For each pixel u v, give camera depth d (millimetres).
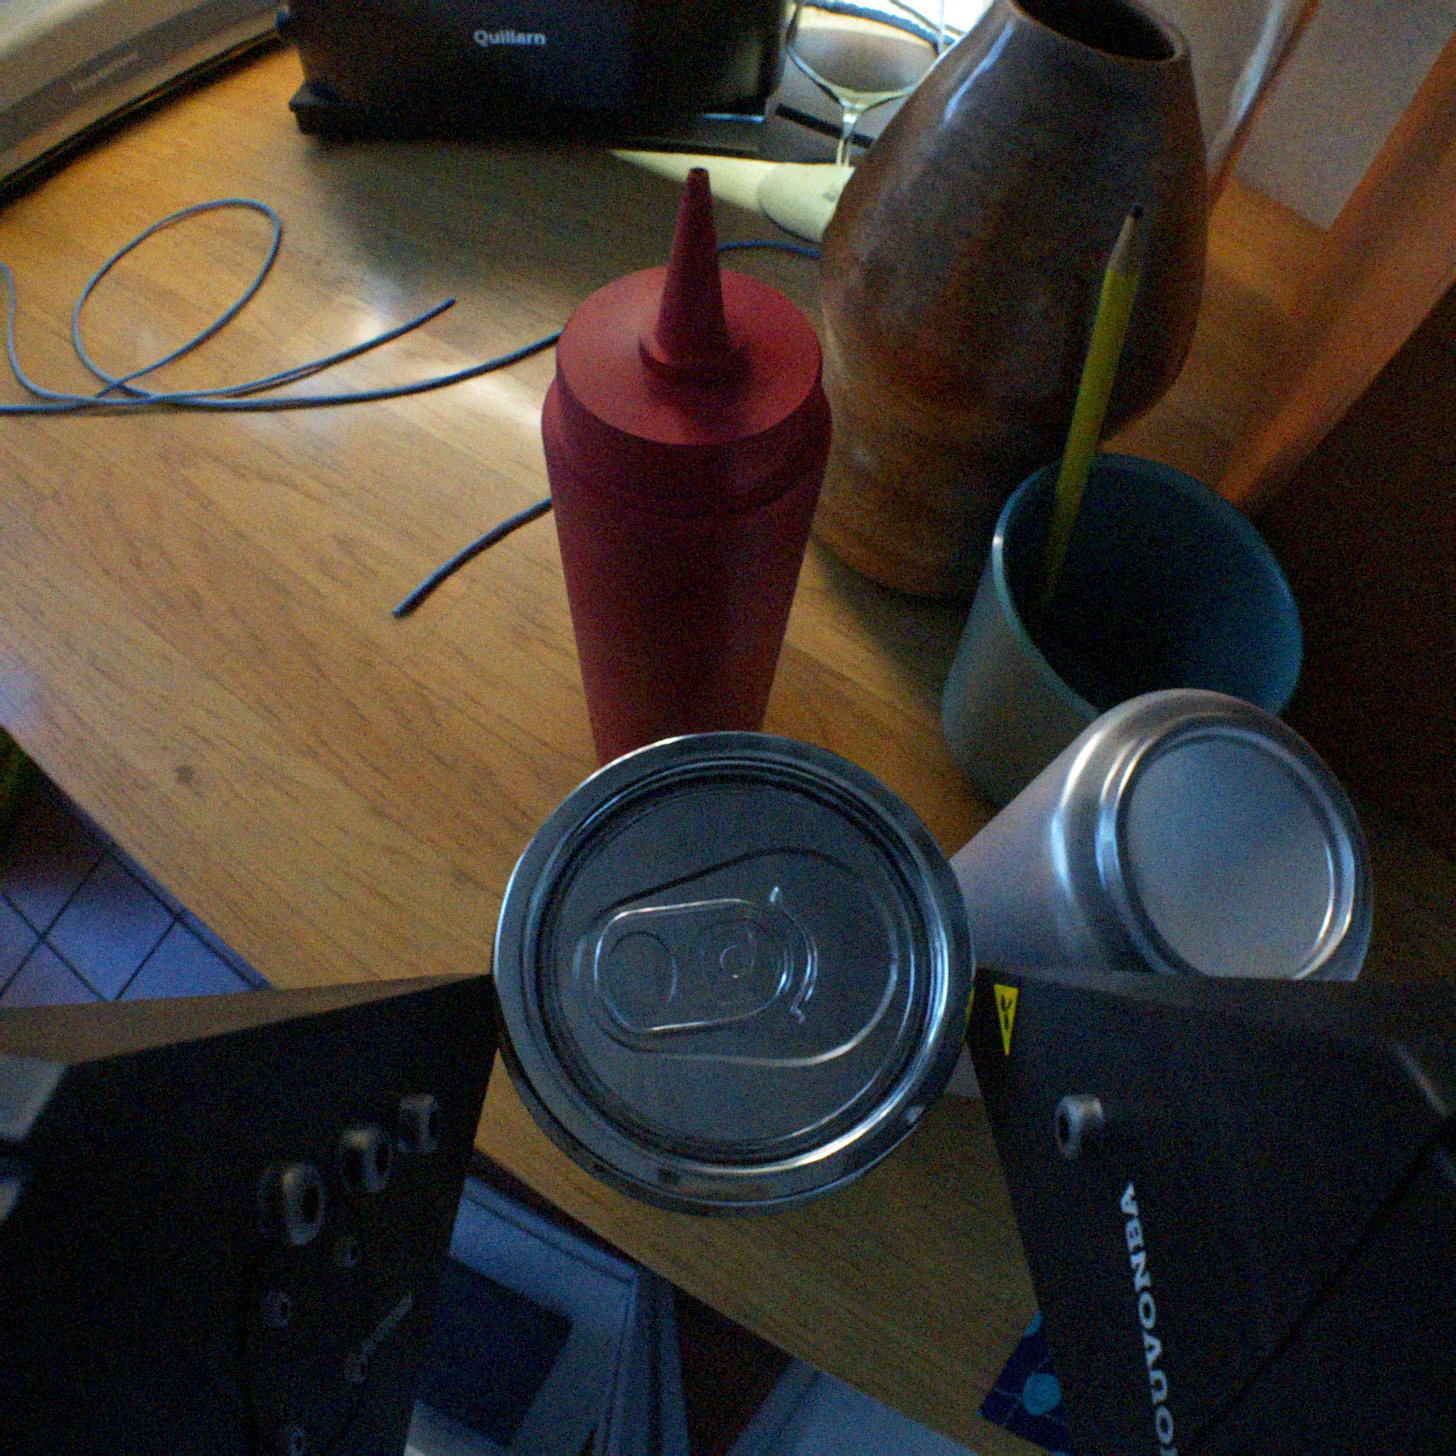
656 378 147
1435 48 344
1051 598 278
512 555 333
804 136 446
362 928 279
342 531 332
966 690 277
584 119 415
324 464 344
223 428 348
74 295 378
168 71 422
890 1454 631
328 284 383
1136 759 144
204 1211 50
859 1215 257
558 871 118
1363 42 368
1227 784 152
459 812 295
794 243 409
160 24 394
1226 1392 51
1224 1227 54
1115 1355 69
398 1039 89
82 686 302
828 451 165
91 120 407
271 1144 60
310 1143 67
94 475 337
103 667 305
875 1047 115
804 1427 835
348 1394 66
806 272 401
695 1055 113
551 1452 812
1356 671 279
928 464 276
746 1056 114
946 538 294
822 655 326
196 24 411
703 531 156
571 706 312
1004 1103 109
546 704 312
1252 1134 52
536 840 117
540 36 368
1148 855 146
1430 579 234
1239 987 72
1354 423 215
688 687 213
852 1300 247
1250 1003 61
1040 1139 94
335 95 402
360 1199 75
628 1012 113
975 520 287
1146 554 278
